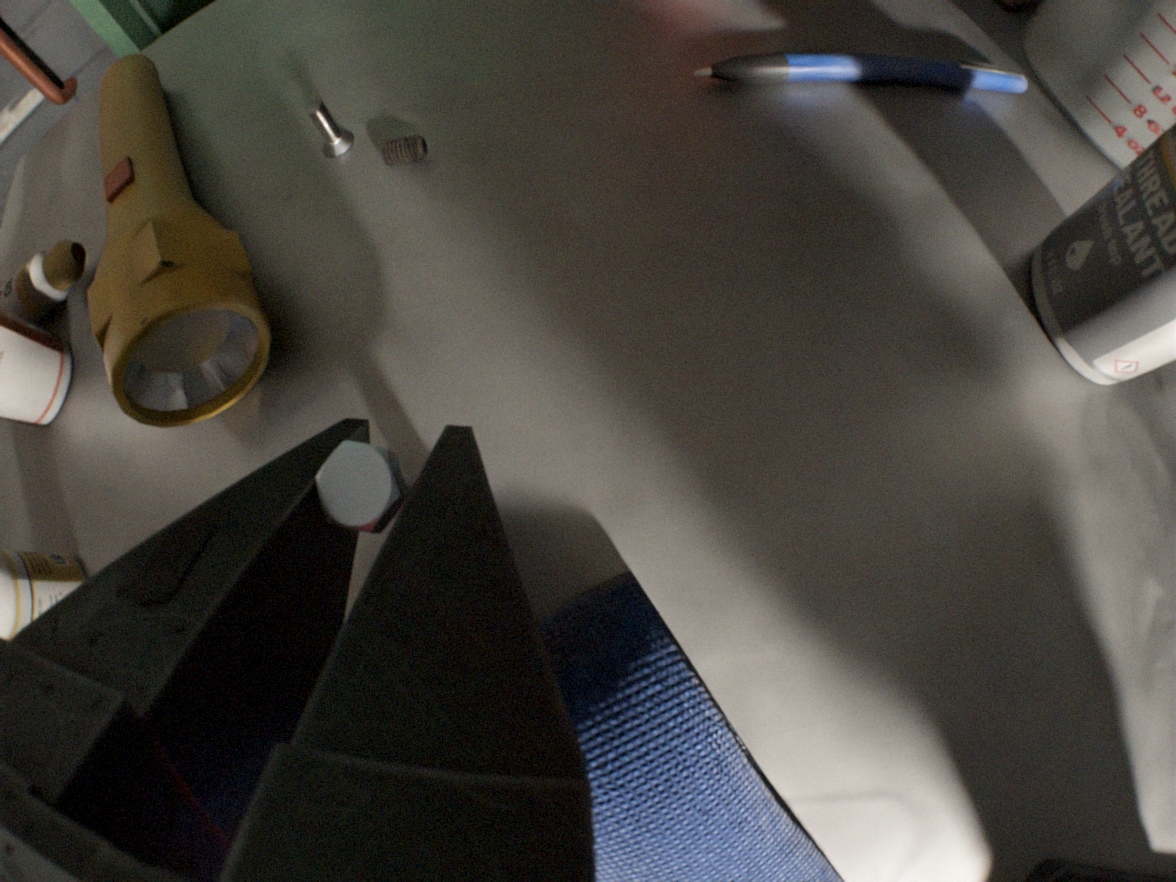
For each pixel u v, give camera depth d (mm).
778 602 115
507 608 58
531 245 134
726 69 136
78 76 624
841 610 114
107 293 90
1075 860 92
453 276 133
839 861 101
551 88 145
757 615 115
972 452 120
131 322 87
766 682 112
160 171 114
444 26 154
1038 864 93
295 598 71
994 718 106
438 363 129
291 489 75
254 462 126
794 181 136
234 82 157
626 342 128
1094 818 94
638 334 128
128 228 95
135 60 136
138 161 112
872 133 139
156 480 126
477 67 149
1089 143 141
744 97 142
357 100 149
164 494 125
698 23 150
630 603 108
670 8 152
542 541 120
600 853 88
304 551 74
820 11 152
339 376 129
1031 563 113
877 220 133
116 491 126
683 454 122
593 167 138
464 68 149
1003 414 121
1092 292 100
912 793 104
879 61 135
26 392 114
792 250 131
